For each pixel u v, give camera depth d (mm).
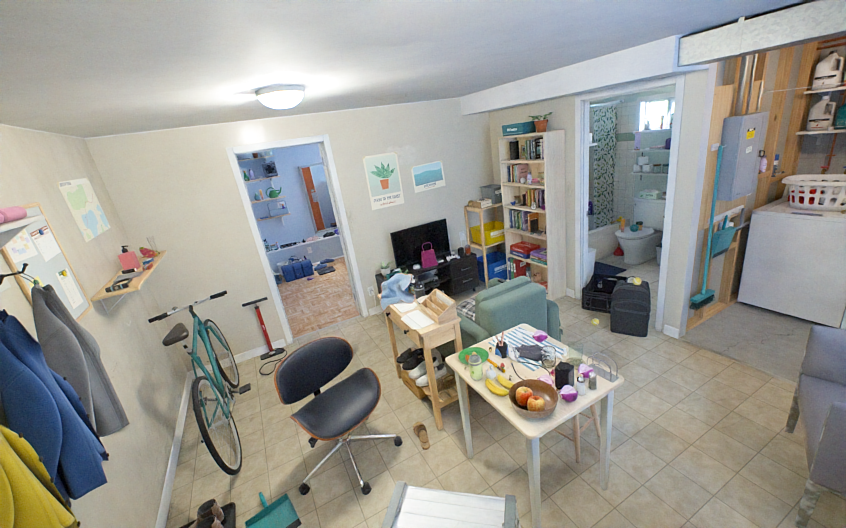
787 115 3231
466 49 1689
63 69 1112
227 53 1199
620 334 3268
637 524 1778
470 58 1926
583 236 3724
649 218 4617
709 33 2050
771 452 2027
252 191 6005
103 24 837
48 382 1261
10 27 783
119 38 934
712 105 2514
